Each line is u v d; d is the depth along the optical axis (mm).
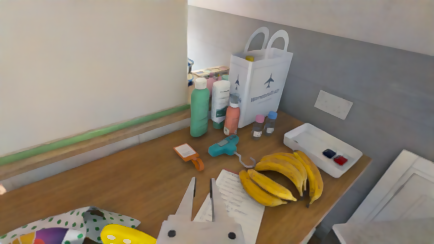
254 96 784
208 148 713
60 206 494
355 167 692
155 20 601
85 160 640
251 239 461
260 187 584
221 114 776
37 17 444
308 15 835
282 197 523
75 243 399
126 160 635
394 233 513
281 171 579
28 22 439
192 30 1596
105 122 653
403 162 793
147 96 704
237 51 1300
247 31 1193
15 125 510
